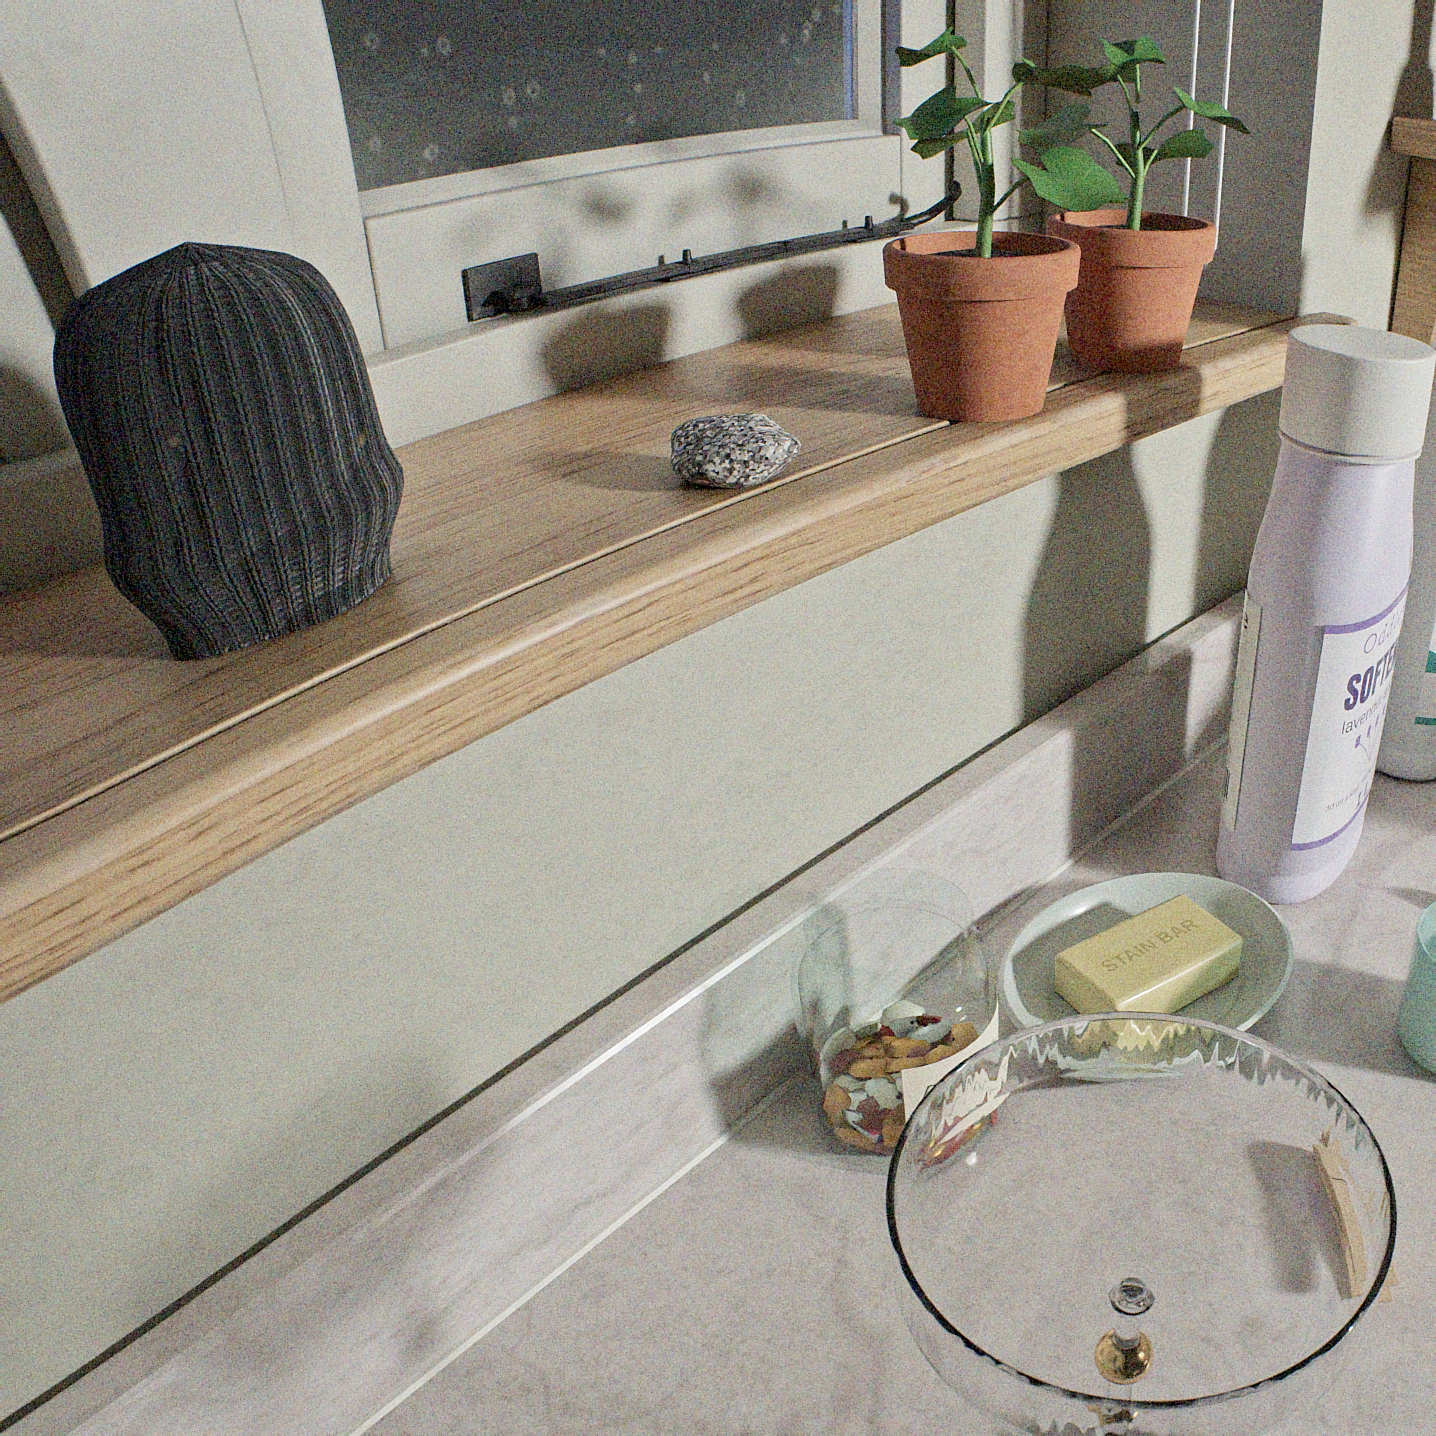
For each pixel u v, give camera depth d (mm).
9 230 311
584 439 432
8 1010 239
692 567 345
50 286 325
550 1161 388
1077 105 466
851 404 465
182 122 318
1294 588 495
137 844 232
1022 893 588
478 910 357
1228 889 571
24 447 336
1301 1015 532
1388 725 666
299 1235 323
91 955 253
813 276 574
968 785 527
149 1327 296
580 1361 380
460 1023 366
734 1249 422
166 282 244
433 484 396
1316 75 560
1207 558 665
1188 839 632
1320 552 488
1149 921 537
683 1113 439
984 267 403
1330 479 482
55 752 253
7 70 284
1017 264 405
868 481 395
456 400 447
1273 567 498
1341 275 667
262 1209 320
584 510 372
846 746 478
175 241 331
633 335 505
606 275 505
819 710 457
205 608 278
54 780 243
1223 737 709
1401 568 518
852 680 465
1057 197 388
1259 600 509
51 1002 248
